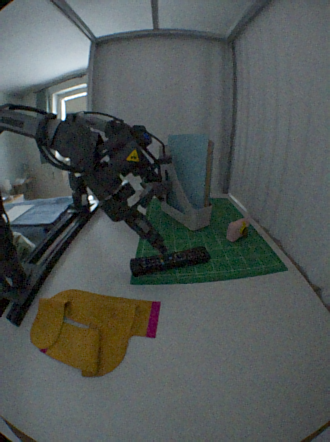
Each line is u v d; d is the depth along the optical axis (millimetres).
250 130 657
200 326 276
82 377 160
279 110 420
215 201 866
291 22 154
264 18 240
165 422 112
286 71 322
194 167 532
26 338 184
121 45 568
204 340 249
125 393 152
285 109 401
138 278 385
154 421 113
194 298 339
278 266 414
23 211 1118
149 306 315
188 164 554
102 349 217
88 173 230
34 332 203
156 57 639
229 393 153
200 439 82
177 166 612
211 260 450
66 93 1869
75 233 541
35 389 99
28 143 2025
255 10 226
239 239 543
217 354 222
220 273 404
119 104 773
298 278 366
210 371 194
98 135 223
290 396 117
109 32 822
